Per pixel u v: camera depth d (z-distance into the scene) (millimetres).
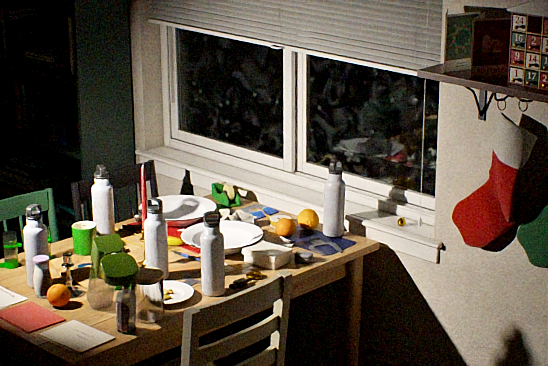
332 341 4630
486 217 3924
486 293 4059
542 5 3504
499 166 3776
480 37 3684
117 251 3584
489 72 3727
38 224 3845
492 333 4080
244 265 4082
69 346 3496
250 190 4739
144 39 5024
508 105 3824
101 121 5030
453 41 3768
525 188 3852
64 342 3521
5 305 3772
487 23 3676
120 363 3613
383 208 4428
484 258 4030
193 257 4128
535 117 3765
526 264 3917
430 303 4241
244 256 4105
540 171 3798
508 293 3995
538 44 3549
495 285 4024
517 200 3884
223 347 3554
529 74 3594
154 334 3610
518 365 4035
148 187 5202
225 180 4806
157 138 5194
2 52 5306
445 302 4192
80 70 4897
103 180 4228
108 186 4242
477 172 3968
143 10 4986
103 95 5008
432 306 4238
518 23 3580
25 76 5433
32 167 5392
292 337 4783
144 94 5089
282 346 3772
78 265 4036
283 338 3762
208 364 3903
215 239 3776
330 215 4298
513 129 3740
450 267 4141
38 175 5369
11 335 3601
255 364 3694
